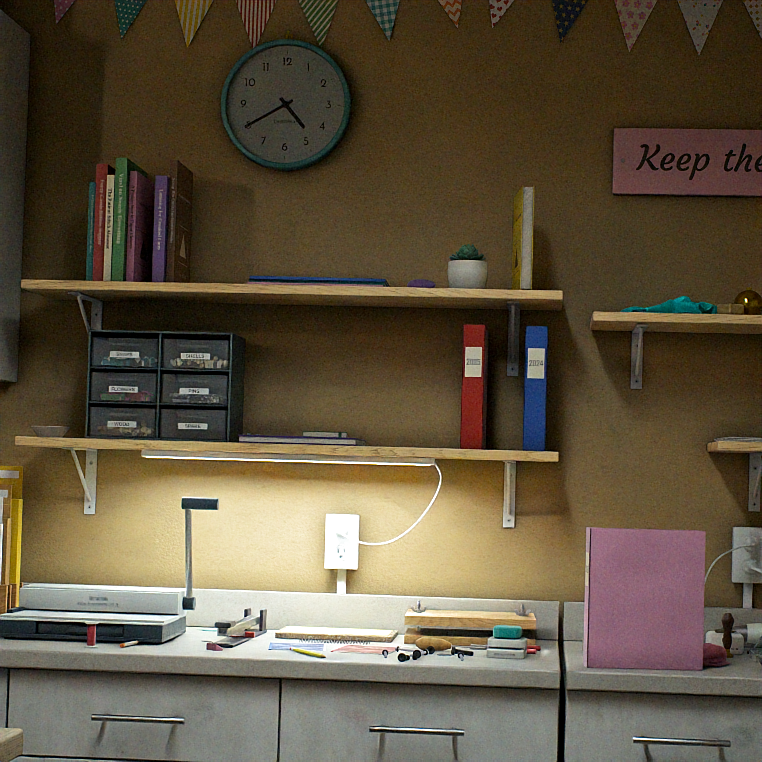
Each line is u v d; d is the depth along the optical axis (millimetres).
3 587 3863
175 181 3886
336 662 3370
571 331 3999
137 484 4064
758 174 3963
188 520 3743
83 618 3610
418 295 3780
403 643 3763
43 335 4097
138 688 3422
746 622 3901
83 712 3429
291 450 3787
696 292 3980
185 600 3768
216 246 4074
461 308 4018
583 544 3975
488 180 4030
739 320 3722
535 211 4018
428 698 3376
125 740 3420
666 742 3293
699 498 3959
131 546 4058
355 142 4058
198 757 3407
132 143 4101
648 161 3984
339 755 3385
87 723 3427
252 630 3890
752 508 3945
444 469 4008
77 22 4125
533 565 3982
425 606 3844
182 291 3823
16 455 4090
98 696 3428
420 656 3468
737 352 3966
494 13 4041
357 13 4072
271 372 4050
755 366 3962
